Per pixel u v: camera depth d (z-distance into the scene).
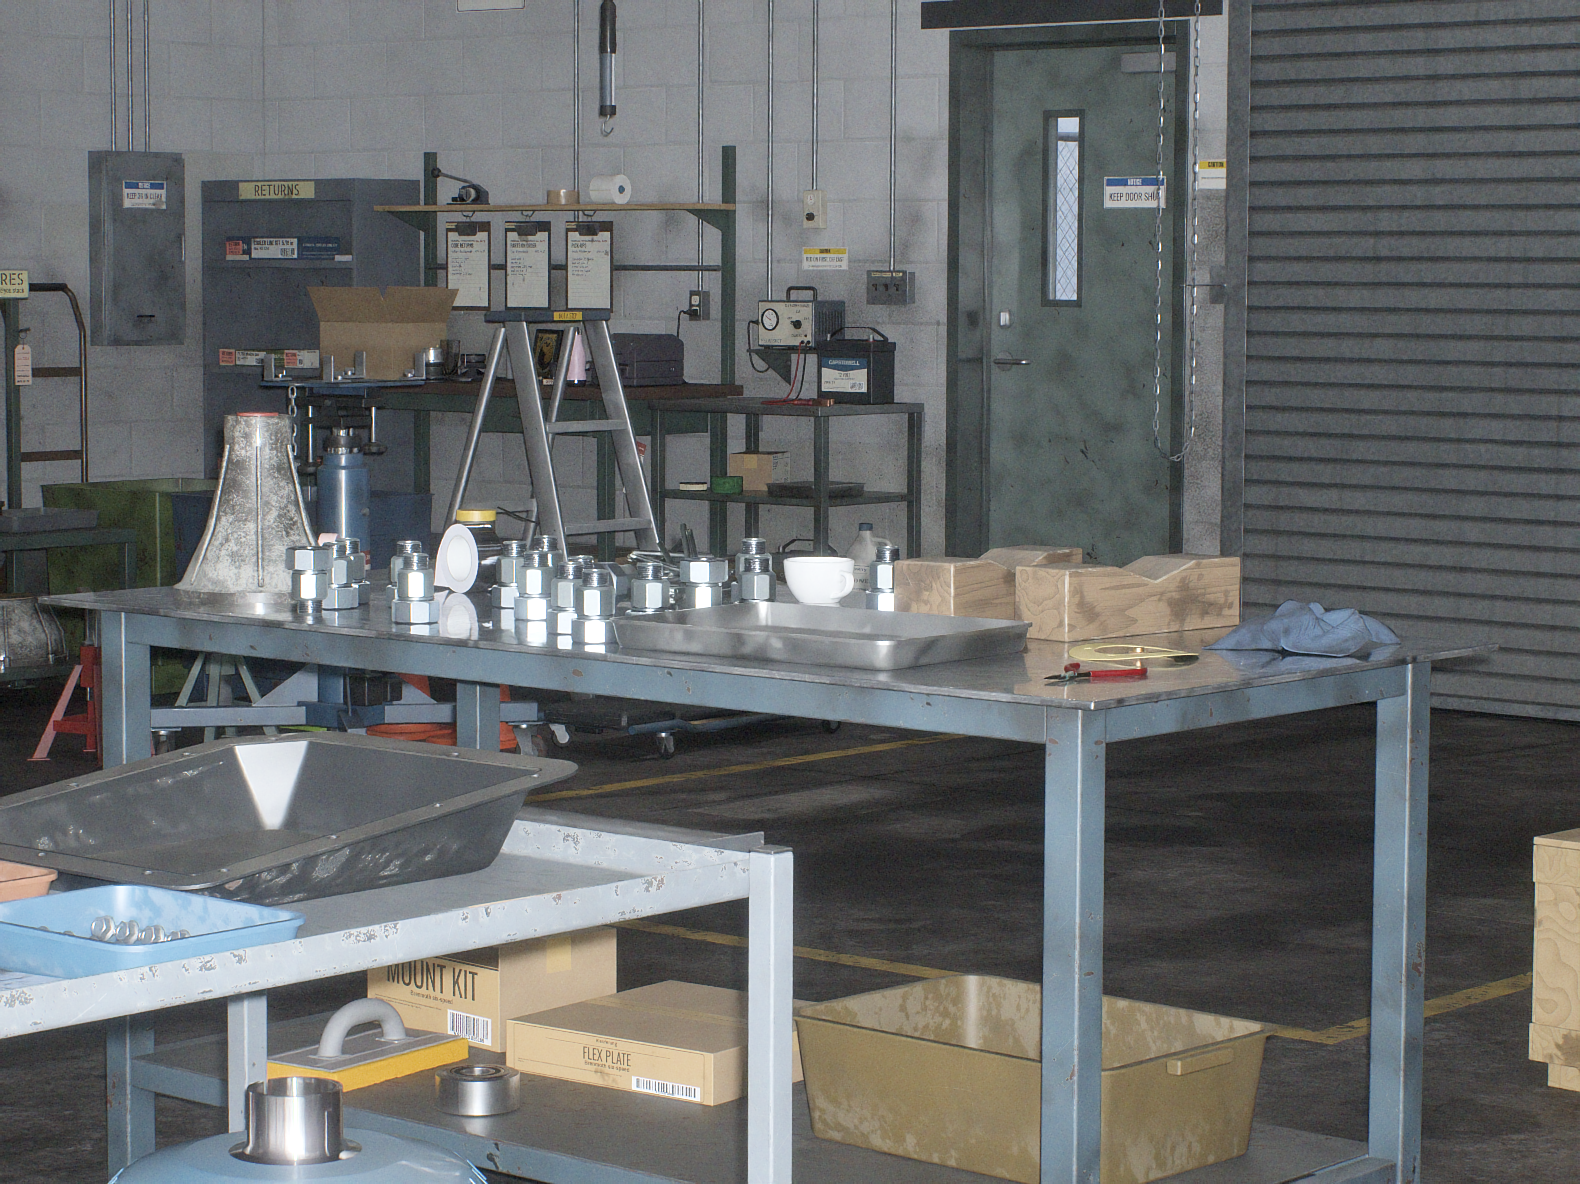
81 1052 6.237
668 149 13.027
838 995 6.752
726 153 12.783
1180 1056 4.467
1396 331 11.084
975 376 12.313
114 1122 5.199
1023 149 12.205
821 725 10.678
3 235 13.505
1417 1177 4.651
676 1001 5.227
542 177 13.443
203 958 2.357
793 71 12.629
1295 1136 4.736
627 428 10.852
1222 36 11.484
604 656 4.433
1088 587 4.603
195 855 2.897
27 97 13.546
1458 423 10.966
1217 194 11.534
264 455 5.105
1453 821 8.896
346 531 9.533
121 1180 2.775
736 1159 4.601
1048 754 4.083
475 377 13.085
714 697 4.409
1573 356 10.703
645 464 13.200
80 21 13.706
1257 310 11.416
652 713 9.949
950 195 12.213
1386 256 11.092
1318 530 11.309
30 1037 6.355
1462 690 11.017
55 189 13.668
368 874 2.741
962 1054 4.512
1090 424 12.101
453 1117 4.819
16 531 10.918
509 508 11.009
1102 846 4.097
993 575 4.749
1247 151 11.361
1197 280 11.605
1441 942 7.308
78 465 13.828
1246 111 11.354
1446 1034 6.435
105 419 13.910
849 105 12.477
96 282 13.782
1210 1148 4.568
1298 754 10.096
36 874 2.635
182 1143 2.854
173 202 13.930
